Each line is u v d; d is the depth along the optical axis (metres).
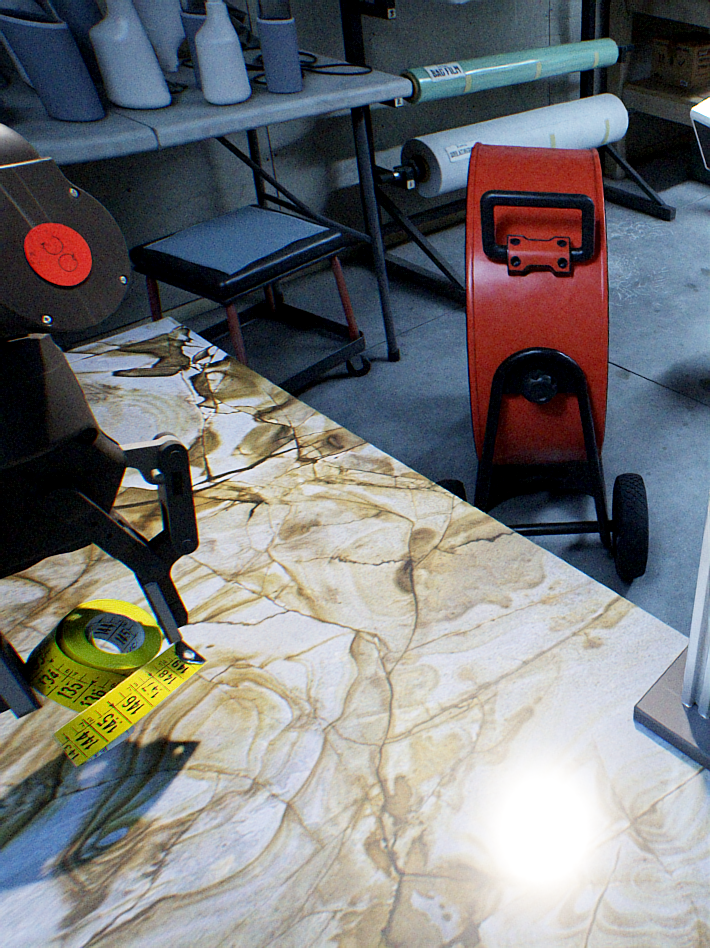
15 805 0.408
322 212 2.547
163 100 1.527
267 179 1.980
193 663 0.422
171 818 0.402
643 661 0.514
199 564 0.539
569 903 0.389
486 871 0.397
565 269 1.350
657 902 0.394
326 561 0.555
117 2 1.434
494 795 0.431
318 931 0.367
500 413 1.422
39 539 0.362
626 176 3.711
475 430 1.438
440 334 2.367
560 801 0.433
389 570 0.554
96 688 0.386
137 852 0.389
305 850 0.395
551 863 0.405
